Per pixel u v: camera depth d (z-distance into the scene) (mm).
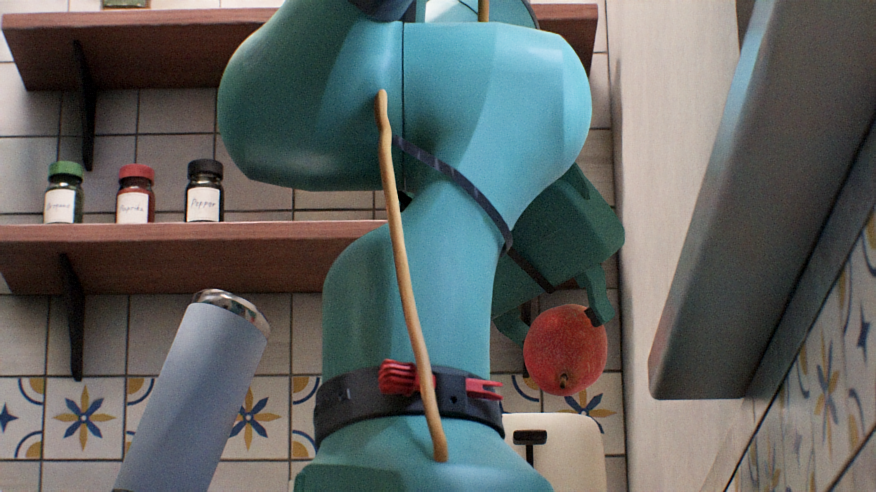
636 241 2201
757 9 929
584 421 1974
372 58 1294
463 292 1267
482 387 1248
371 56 1293
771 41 909
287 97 1299
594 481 1949
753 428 1362
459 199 1278
